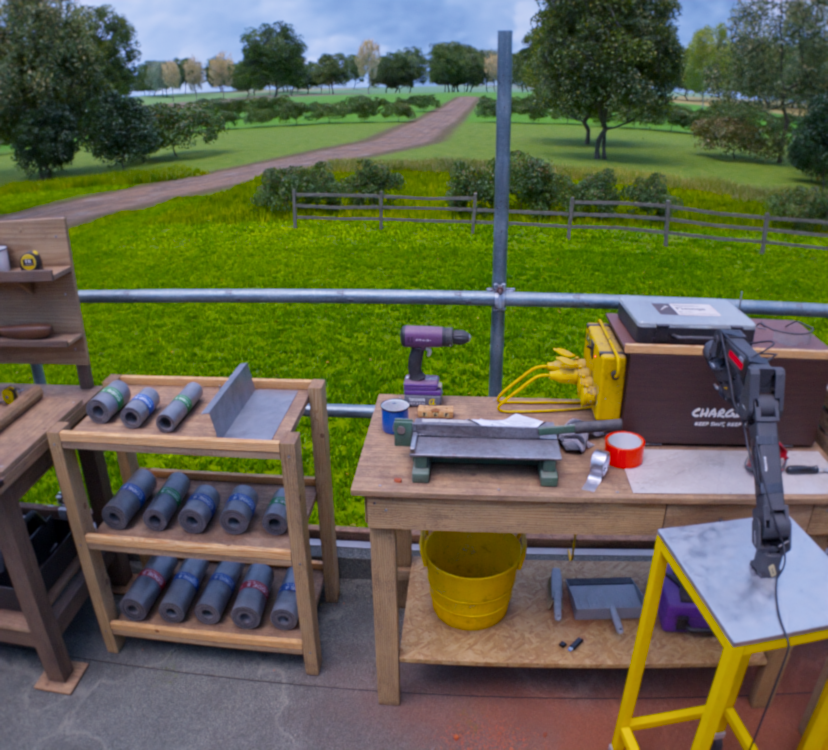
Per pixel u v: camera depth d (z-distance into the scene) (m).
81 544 2.172
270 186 24.921
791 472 1.825
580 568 2.483
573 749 2.004
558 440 2.015
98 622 2.513
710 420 1.957
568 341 12.396
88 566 2.207
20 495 2.010
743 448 1.982
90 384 2.419
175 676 2.281
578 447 1.959
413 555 2.688
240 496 2.262
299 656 2.393
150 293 2.429
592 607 2.283
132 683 2.240
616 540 2.690
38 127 43.583
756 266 17.717
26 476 2.044
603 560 2.630
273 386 2.361
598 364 1.977
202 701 2.185
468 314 13.850
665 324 1.891
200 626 2.351
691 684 2.216
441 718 2.135
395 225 22.254
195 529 2.223
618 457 1.886
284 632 2.335
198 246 20.253
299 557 2.104
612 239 20.707
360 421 9.662
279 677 2.299
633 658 1.752
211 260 18.437
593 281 16.138
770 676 2.029
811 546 1.503
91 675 2.260
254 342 12.543
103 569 2.278
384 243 19.974
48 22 46.407
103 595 2.272
